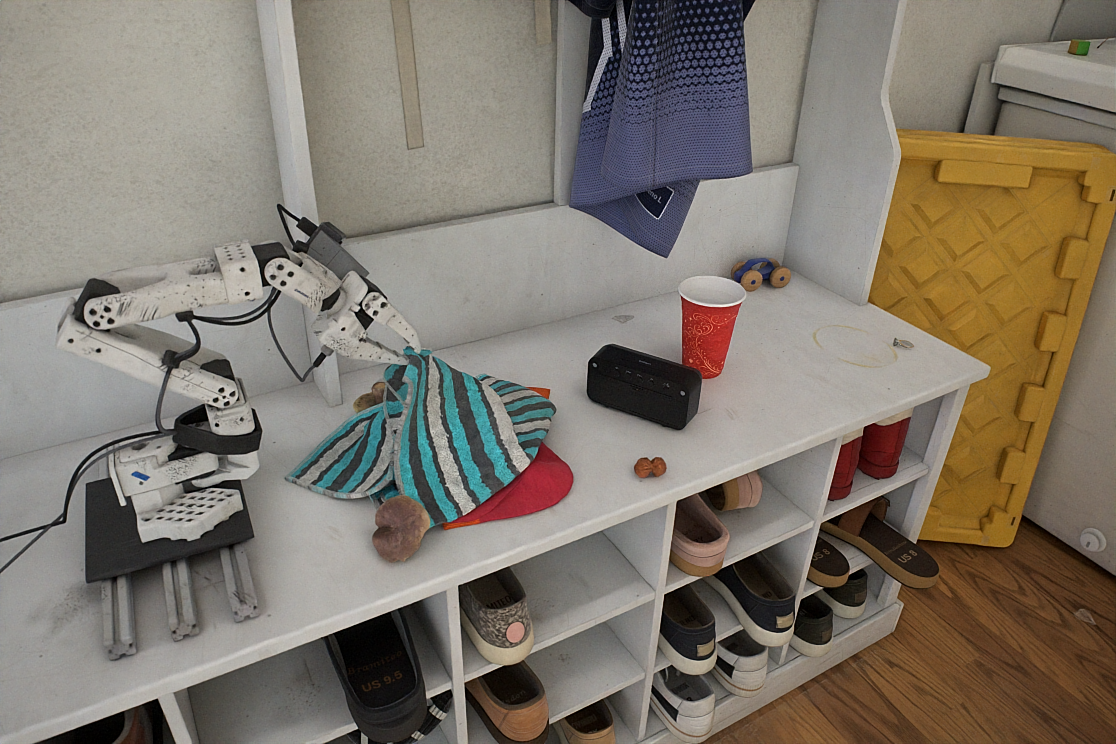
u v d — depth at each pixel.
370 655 0.787
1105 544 1.377
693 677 1.083
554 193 1.023
